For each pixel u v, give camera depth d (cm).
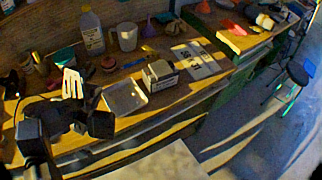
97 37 64.2
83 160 74.5
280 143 119.4
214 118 143.0
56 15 60.4
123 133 51.7
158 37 80.5
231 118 142.5
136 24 88.0
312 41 254.0
